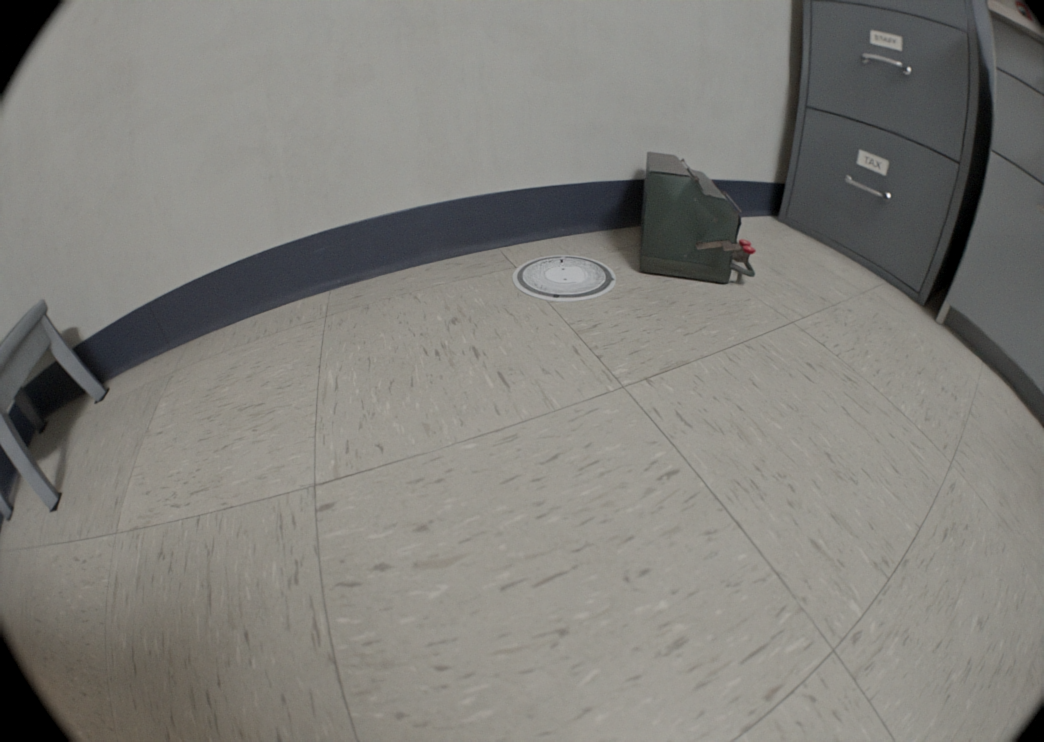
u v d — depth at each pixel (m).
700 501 0.261
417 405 0.349
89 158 0.188
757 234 0.739
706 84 0.585
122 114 0.195
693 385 0.362
